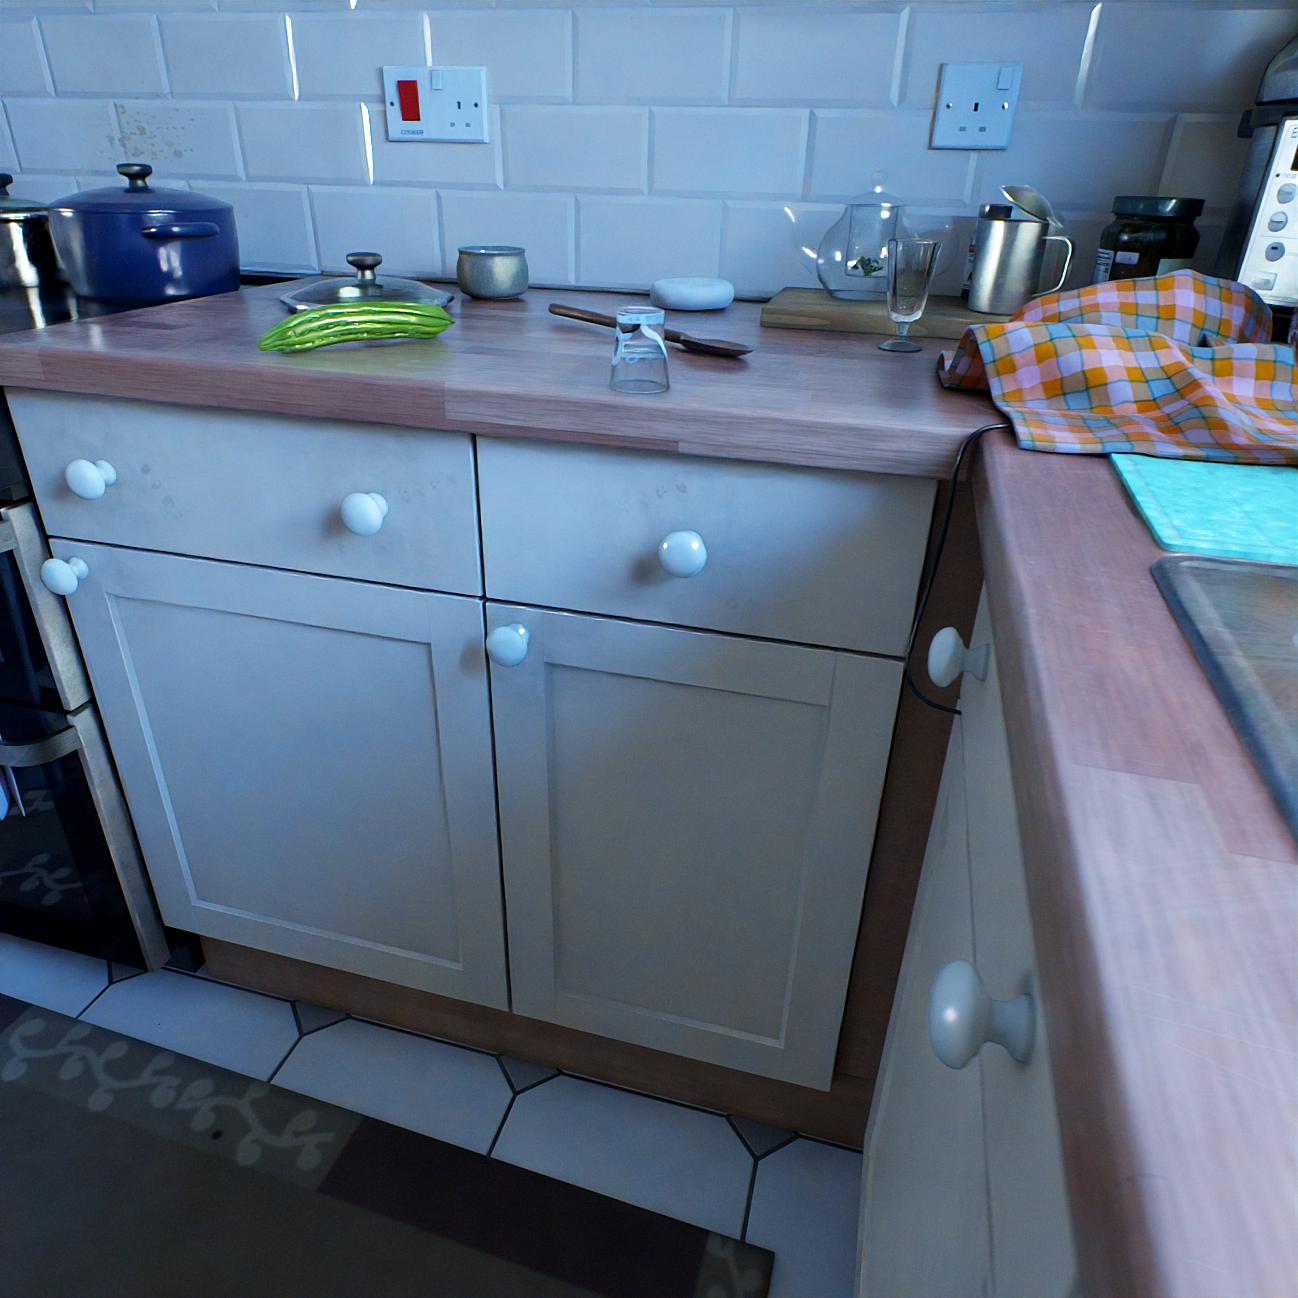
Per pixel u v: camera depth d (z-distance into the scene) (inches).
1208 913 9.22
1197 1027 7.99
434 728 37.44
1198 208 36.87
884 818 34.25
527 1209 41.48
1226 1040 7.88
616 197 47.51
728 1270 39.40
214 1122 44.84
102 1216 40.81
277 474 33.65
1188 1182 6.77
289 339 32.72
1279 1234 6.45
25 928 50.20
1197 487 21.04
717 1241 40.44
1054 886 10.14
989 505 21.19
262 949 46.99
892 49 41.52
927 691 31.46
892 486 27.86
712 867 36.81
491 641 32.82
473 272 45.10
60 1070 47.17
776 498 29.01
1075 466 22.81
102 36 50.83
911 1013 30.38
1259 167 33.66
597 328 39.27
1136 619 15.17
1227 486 21.16
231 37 49.01
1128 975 8.49
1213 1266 6.26
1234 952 8.77
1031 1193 12.17
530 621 33.58
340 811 41.14
